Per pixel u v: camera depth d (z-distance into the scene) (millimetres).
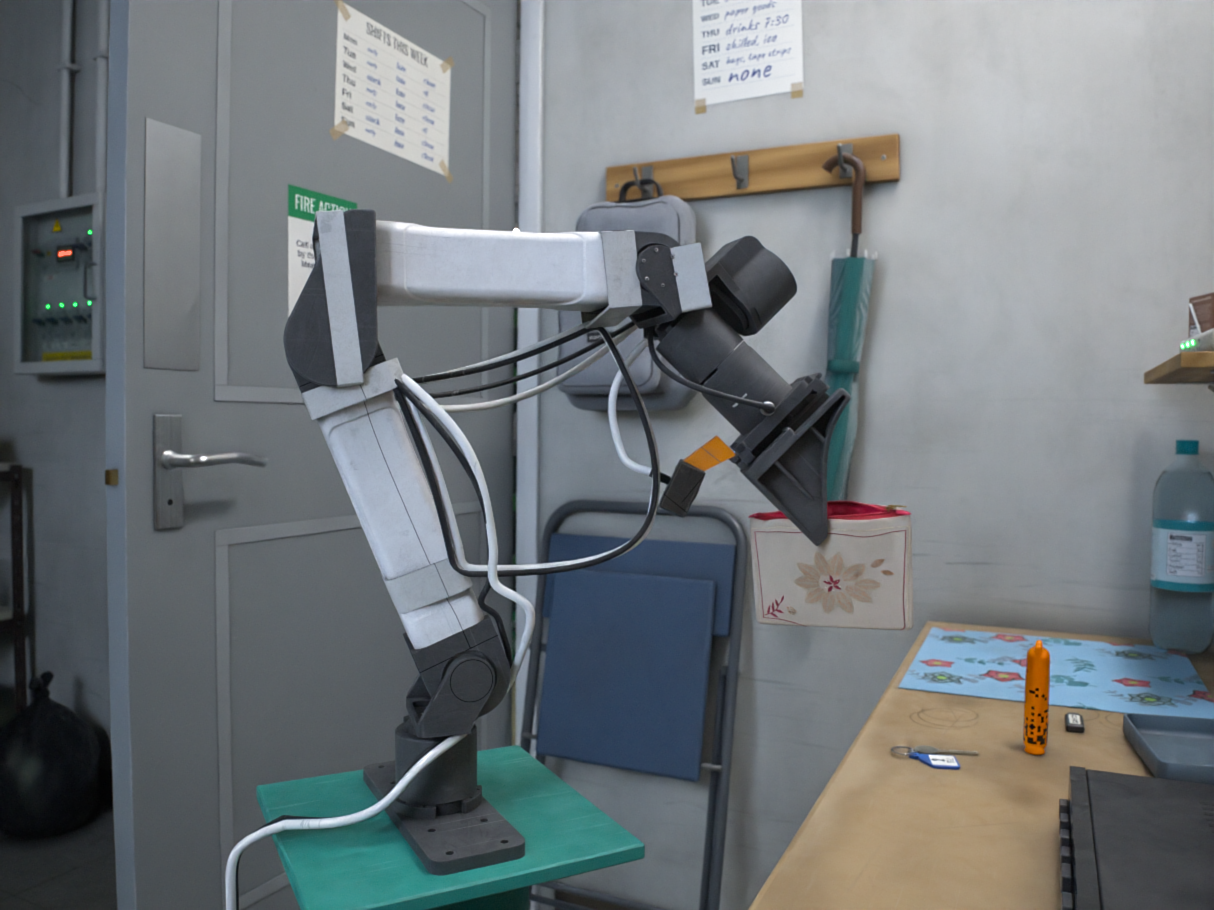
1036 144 1510
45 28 2596
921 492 1604
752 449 736
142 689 1181
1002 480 1547
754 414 746
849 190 1644
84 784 2342
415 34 1633
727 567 1712
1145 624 1459
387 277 659
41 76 2606
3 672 2746
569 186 1882
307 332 632
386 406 665
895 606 736
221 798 1292
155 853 1198
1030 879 667
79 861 2194
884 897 644
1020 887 655
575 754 1744
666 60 1785
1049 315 1510
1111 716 1052
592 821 704
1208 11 1397
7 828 2270
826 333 1668
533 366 1911
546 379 1915
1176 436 1435
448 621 681
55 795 2282
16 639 2581
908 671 1248
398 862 632
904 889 655
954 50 1561
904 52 1596
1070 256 1494
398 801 691
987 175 1545
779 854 1727
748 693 1746
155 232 1182
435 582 676
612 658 1749
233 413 1304
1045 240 1509
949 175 1571
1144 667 1263
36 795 2260
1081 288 1488
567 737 1757
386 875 613
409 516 679
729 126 1735
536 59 1892
